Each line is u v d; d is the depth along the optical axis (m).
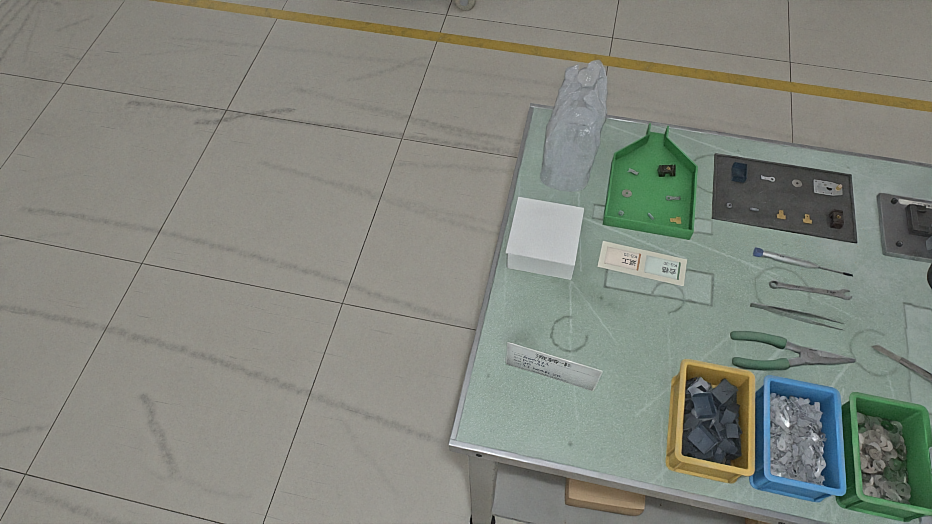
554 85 2.169
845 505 0.767
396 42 2.289
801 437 0.792
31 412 1.633
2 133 2.107
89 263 1.851
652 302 0.919
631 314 0.910
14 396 1.655
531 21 2.330
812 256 0.952
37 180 2.007
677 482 0.795
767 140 1.062
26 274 1.837
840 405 0.778
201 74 2.226
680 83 2.163
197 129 2.100
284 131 2.089
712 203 1.000
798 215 0.986
